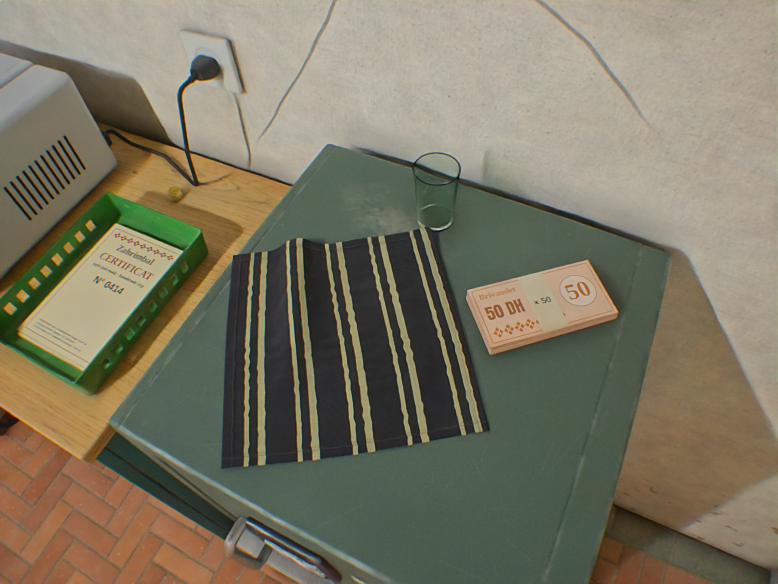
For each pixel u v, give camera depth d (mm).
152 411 508
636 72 496
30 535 1318
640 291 568
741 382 756
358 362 531
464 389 511
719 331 701
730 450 902
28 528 1327
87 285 757
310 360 533
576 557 423
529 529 437
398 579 419
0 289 775
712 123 497
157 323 731
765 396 754
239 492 462
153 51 791
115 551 1294
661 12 444
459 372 521
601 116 549
